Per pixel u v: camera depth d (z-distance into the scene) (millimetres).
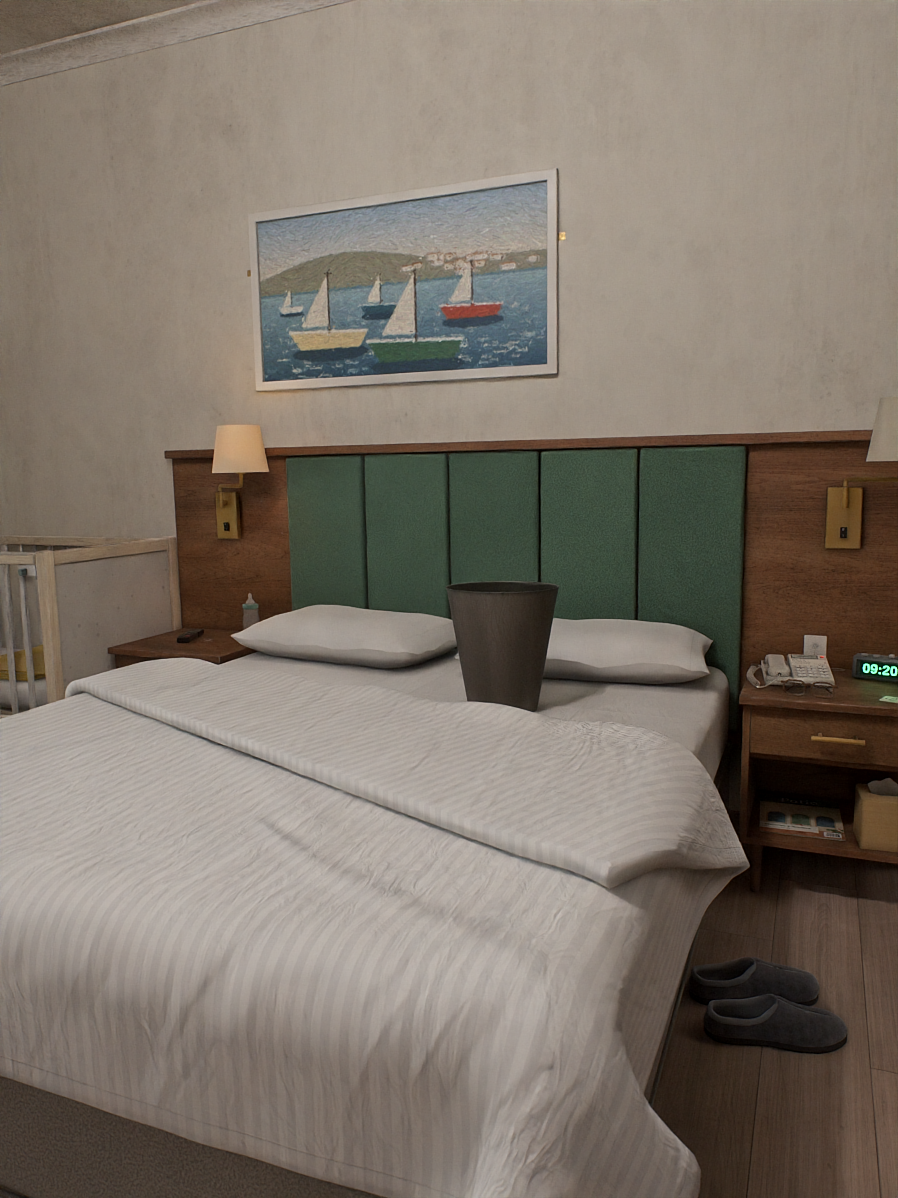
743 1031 1777
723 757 2579
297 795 1538
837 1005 1910
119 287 3408
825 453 2524
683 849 1325
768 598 2636
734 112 2522
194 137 3194
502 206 2800
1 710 3085
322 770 1574
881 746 2211
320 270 3069
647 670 2357
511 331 2844
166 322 3348
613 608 2785
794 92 2458
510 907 1131
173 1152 1175
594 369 2769
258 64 3060
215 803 1508
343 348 3076
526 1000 945
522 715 1833
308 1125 1030
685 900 1506
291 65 3014
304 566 3191
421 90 2856
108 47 3261
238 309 3223
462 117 2818
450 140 2842
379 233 2968
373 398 3068
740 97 2511
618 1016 982
